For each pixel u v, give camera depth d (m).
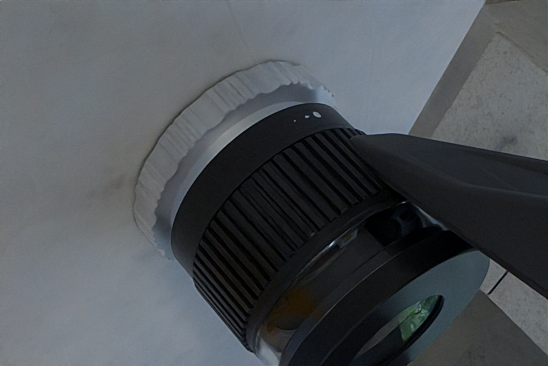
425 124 1.900
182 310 0.230
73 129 0.151
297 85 0.167
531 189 0.151
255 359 0.292
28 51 0.131
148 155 0.169
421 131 1.914
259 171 0.158
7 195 0.154
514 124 1.671
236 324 0.166
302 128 0.161
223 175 0.160
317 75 0.183
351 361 0.160
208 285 0.168
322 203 0.152
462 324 2.663
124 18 0.138
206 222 0.163
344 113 0.202
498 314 2.510
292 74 0.168
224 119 0.162
